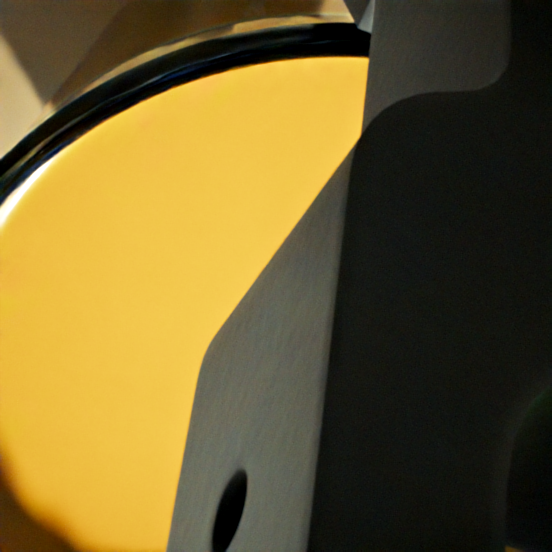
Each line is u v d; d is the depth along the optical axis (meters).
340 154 0.096
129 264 0.098
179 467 0.103
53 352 0.099
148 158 0.095
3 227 0.096
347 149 0.096
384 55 0.053
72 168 0.095
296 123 0.095
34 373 0.100
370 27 0.063
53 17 0.224
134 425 0.102
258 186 0.096
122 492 0.103
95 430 0.101
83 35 0.225
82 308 0.098
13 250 0.097
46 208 0.096
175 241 0.097
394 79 0.050
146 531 0.104
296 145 0.096
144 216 0.097
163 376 0.100
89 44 0.226
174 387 0.101
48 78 0.227
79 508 0.103
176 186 0.096
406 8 0.052
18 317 0.098
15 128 0.229
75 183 0.095
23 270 0.097
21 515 0.103
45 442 0.101
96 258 0.097
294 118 0.095
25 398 0.100
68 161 0.095
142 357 0.100
